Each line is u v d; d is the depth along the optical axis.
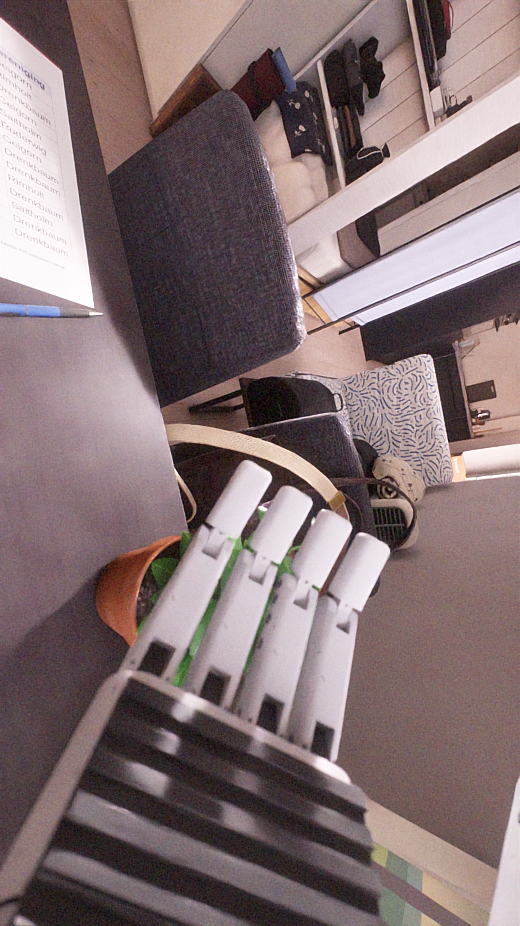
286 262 0.533
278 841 0.069
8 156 0.325
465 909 0.301
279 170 1.498
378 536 1.199
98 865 0.054
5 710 0.263
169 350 0.640
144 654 0.098
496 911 0.085
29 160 0.341
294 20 1.276
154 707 0.077
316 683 0.112
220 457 0.581
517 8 1.199
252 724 0.090
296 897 0.064
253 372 1.968
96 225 0.396
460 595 0.848
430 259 2.006
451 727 0.503
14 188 0.325
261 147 0.515
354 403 2.091
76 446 0.339
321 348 2.906
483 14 1.251
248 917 0.059
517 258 2.430
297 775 0.082
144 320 0.647
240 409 1.809
